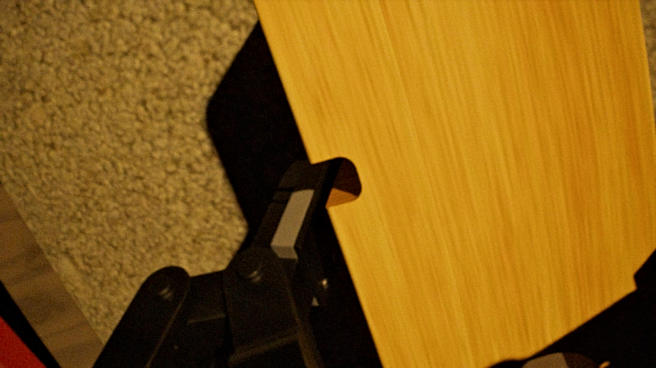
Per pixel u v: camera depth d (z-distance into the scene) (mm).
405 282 89
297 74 78
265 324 80
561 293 84
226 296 87
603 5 65
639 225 76
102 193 167
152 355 81
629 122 70
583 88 70
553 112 72
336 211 86
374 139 80
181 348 98
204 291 96
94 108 154
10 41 150
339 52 75
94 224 173
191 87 145
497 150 76
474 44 71
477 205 81
